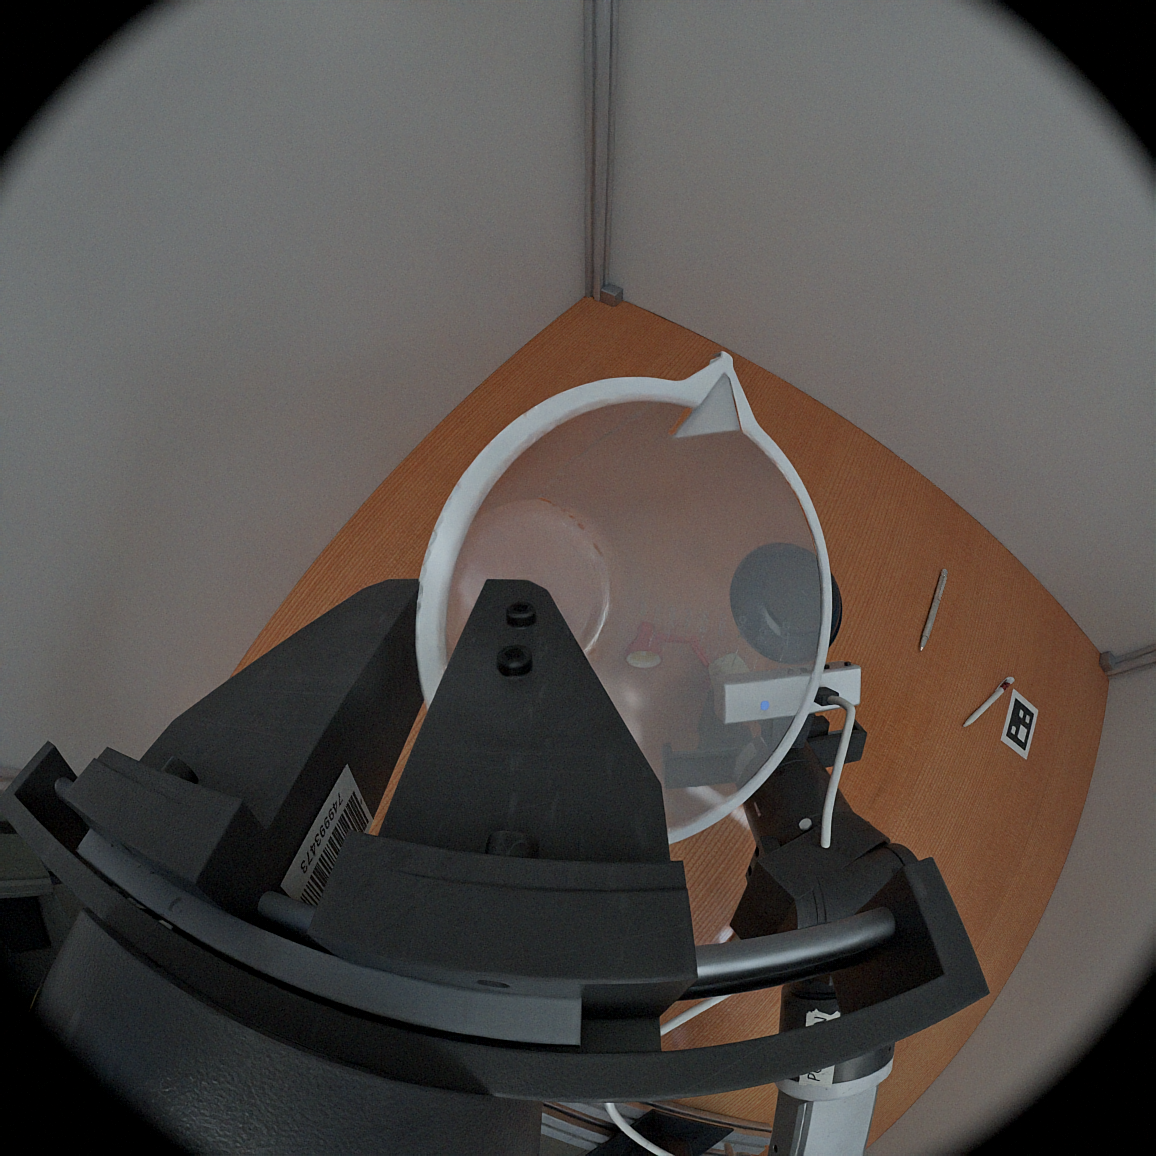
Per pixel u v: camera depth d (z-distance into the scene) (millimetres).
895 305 393
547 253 531
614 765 55
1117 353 193
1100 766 348
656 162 420
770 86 254
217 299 229
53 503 175
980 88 113
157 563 299
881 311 413
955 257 288
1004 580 491
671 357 625
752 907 157
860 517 528
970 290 304
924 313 372
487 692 68
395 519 533
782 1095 89
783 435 574
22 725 173
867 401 535
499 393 601
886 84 178
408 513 535
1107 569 354
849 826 168
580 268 617
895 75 163
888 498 539
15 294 77
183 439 272
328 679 69
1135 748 282
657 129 374
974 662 451
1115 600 361
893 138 227
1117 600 357
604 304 672
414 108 235
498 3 178
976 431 430
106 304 148
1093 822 300
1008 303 277
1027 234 201
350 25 128
